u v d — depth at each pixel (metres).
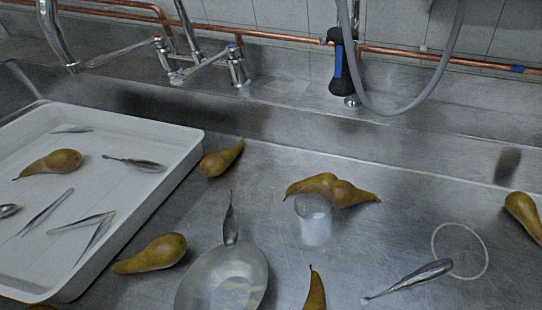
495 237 0.626
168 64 0.798
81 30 0.894
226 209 0.653
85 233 0.593
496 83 0.702
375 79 0.771
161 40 0.761
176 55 0.780
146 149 0.782
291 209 0.659
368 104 0.546
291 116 0.743
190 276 0.501
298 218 0.642
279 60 0.801
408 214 0.662
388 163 0.770
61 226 0.603
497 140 0.661
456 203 0.690
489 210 0.679
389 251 0.592
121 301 0.504
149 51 0.887
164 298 0.510
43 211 0.618
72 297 0.493
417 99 0.567
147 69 0.841
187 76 0.589
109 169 0.724
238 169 0.744
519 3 0.595
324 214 0.653
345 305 0.513
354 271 0.559
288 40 0.722
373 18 0.682
